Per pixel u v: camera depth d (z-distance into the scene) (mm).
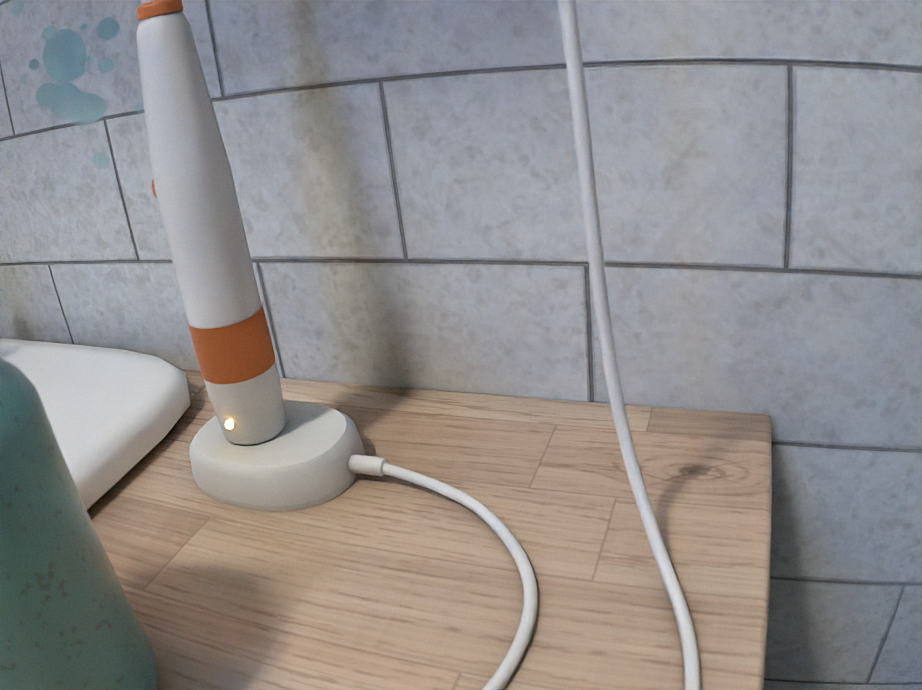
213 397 270
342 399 338
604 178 269
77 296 396
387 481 278
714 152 251
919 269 241
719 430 281
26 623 144
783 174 246
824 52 222
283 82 295
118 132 335
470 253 302
